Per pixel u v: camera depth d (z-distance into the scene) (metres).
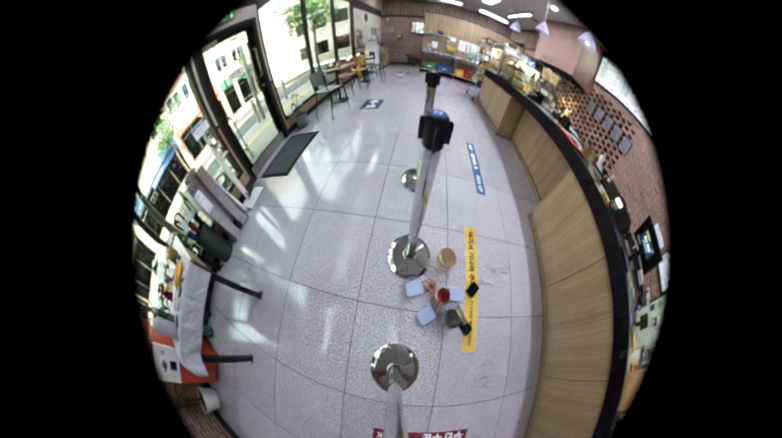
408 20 2.654
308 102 1.987
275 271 1.040
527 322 0.964
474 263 1.148
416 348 0.912
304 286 1.019
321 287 1.028
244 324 0.823
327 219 1.240
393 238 1.198
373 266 1.109
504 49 1.101
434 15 1.825
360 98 2.356
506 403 0.708
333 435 0.600
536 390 0.699
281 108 1.443
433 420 0.703
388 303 1.018
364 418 0.695
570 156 0.653
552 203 0.975
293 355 0.816
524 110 1.454
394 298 1.032
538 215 1.187
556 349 0.675
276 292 0.977
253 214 1.247
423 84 2.955
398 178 1.440
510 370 0.821
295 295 0.987
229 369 0.594
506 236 1.261
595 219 0.475
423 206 0.607
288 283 1.015
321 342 0.883
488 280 1.100
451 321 0.980
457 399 0.765
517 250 1.213
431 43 2.867
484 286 1.081
